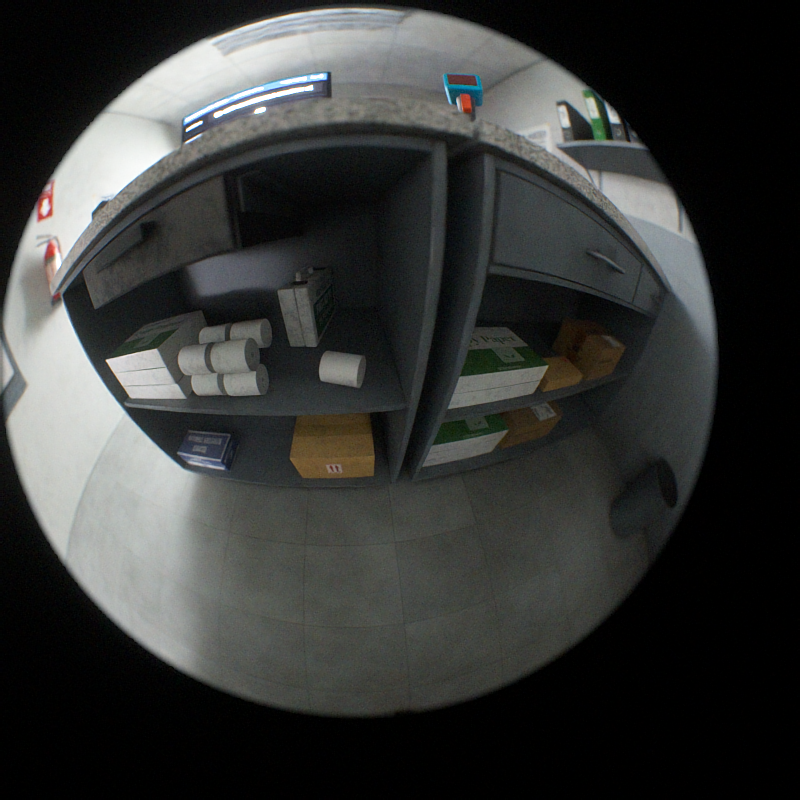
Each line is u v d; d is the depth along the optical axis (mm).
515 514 501
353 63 458
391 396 405
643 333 336
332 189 345
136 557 243
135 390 376
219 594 286
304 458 538
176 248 172
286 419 848
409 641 203
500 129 91
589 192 102
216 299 715
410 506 613
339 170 218
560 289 722
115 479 498
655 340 269
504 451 646
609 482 401
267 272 677
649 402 301
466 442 572
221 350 339
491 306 795
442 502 609
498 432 563
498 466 685
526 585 257
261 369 410
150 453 705
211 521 518
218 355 336
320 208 558
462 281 263
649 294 184
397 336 442
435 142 129
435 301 248
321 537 531
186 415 690
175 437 599
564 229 165
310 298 489
